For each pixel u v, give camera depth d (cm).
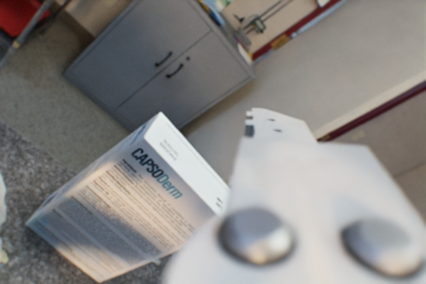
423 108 230.5
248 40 187.9
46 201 24.5
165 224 20.2
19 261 21.3
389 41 126.5
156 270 31.8
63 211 21.3
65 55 183.0
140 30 153.3
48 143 141.1
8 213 22.4
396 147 257.6
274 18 190.6
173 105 182.8
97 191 19.7
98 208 20.5
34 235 23.2
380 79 115.2
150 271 31.1
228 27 180.0
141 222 20.5
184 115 187.3
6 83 137.3
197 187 18.7
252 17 179.6
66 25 195.8
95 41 157.5
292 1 183.3
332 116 120.3
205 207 18.8
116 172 18.5
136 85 174.4
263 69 194.3
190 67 166.3
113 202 20.0
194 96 178.3
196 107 183.3
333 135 249.5
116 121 192.1
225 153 156.9
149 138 17.2
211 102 180.8
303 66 162.4
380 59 122.9
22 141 26.6
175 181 18.1
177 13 147.4
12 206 22.9
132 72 169.0
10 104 133.8
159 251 21.9
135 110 185.9
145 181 18.5
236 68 165.9
